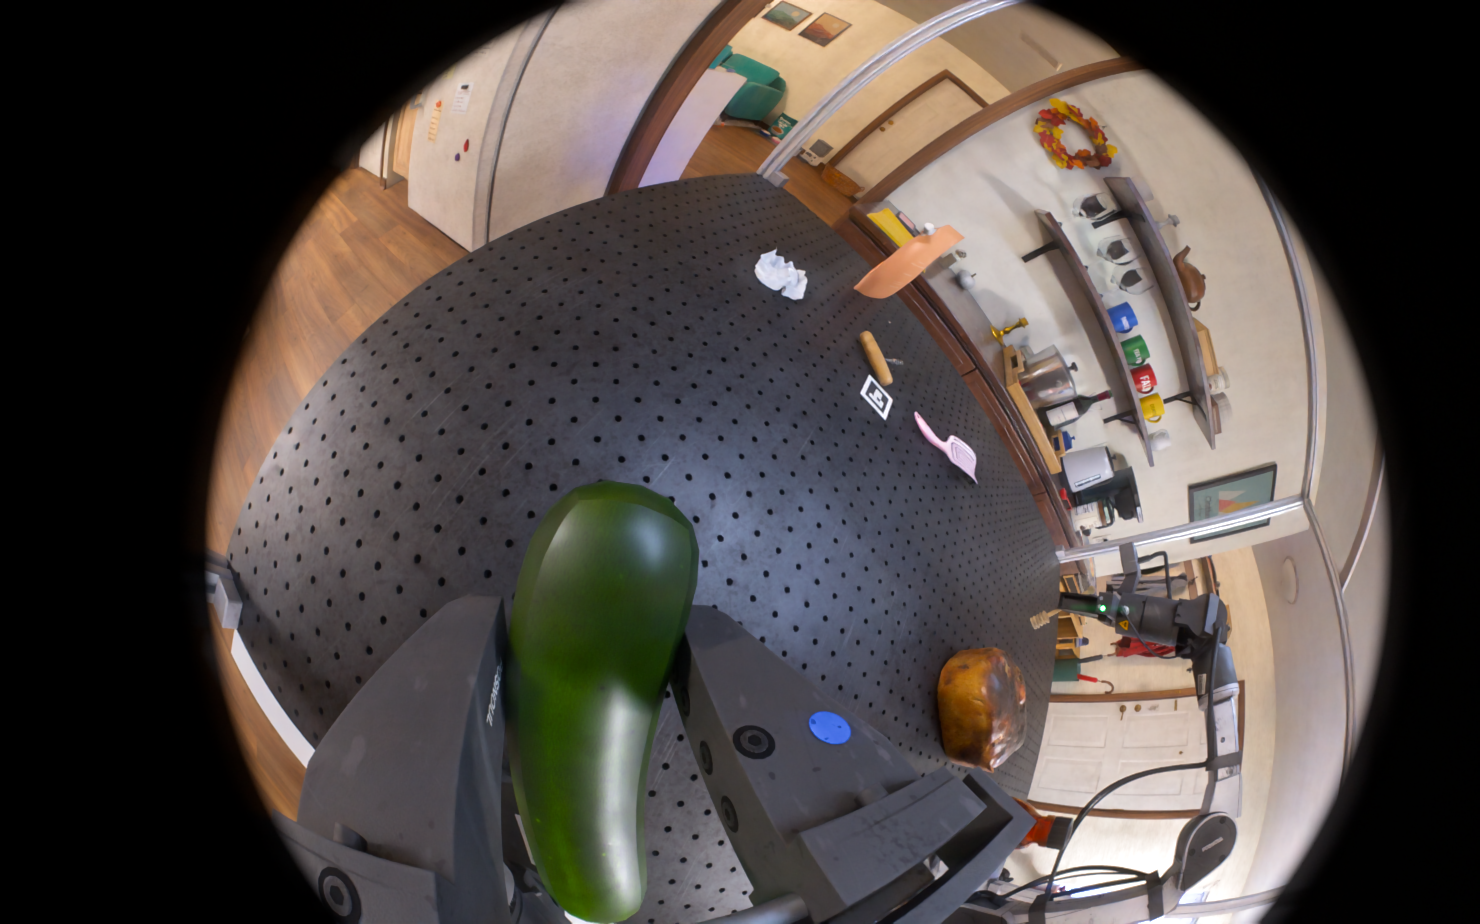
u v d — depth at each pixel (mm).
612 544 63
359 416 106
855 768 60
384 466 125
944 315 734
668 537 71
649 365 266
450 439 161
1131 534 1371
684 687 84
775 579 307
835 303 453
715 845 221
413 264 476
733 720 64
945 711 405
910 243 396
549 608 58
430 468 151
